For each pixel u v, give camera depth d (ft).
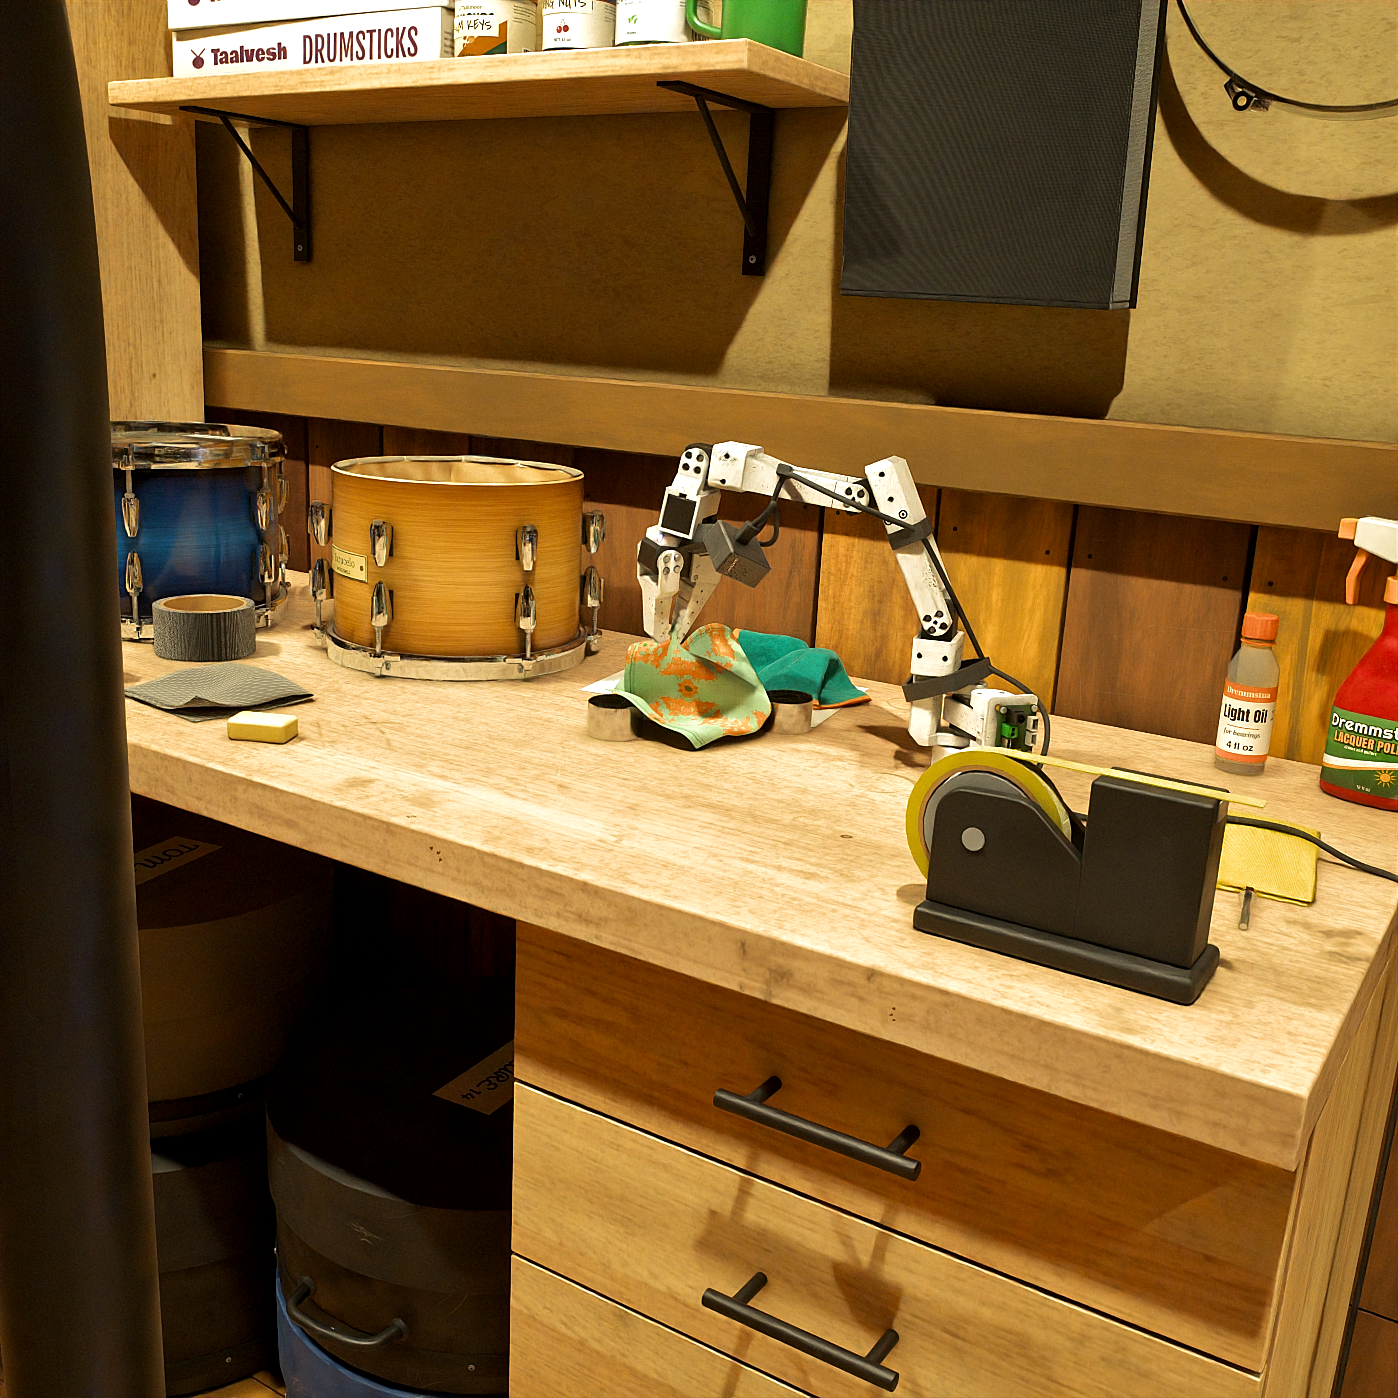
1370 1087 3.432
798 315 4.792
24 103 0.682
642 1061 3.205
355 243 5.779
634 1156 3.274
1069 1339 2.758
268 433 5.357
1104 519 4.367
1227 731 3.988
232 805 3.598
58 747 0.783
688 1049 3.128
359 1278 4.258
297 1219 4.357
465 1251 4.118
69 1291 0.864
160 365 5.962
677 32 4.362
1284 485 3.929
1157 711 4.393
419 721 4.092
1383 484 3.796
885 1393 3.020
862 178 4.251
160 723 3.941
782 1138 3.037
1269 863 3.270
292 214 5.831
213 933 4.876
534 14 4.742
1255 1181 2.499
